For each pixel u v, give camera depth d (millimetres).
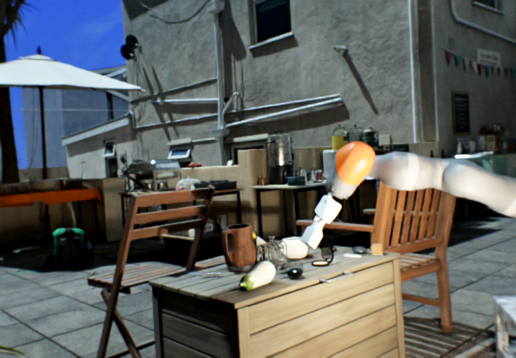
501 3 8755
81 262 5117
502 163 7075
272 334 1644
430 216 2537
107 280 2330
